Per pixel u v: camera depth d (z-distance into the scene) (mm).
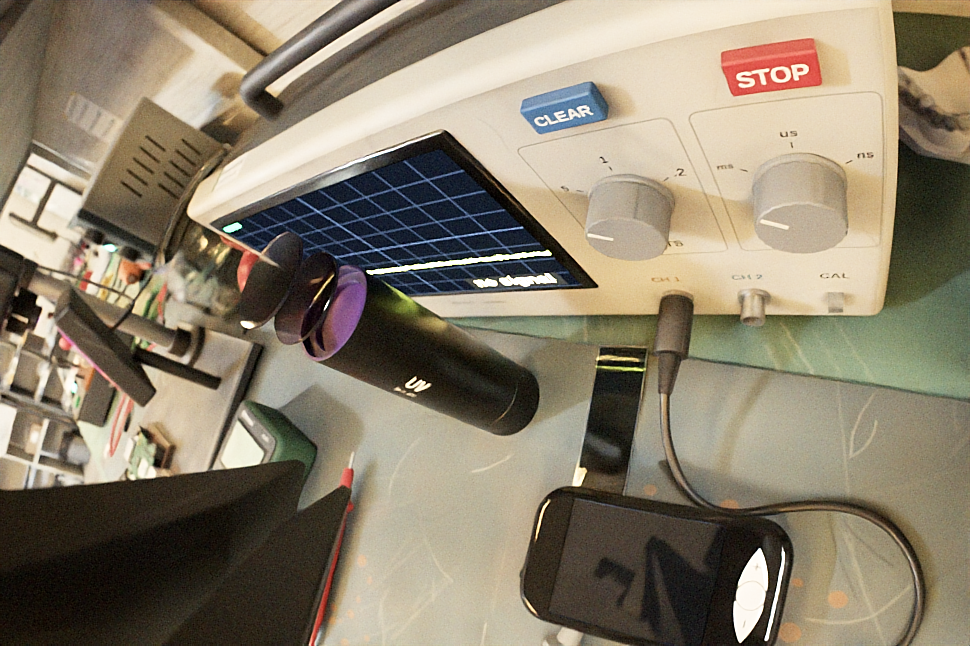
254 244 258
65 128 906
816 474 171
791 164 108
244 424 362
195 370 436
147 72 614
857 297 160
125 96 703
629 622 175
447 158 149
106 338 333
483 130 135
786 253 150
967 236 156
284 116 216
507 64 112
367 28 382
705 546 173
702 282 186
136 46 549
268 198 203
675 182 135
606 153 132
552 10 108
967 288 152
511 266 214
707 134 113
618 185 139
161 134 526
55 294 399
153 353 404
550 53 105
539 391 260
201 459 431
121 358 333
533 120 121
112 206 499
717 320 219
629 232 140
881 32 68
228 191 209
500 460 261
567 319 269
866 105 85
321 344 191
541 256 198
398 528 285
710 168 124
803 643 151
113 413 742
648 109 111
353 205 192
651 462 214
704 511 178
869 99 84
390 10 357
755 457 188
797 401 184
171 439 492
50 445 3495
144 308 726
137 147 507
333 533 52
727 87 97
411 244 216
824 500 163
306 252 253
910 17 190
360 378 192
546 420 253
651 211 135
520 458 254
